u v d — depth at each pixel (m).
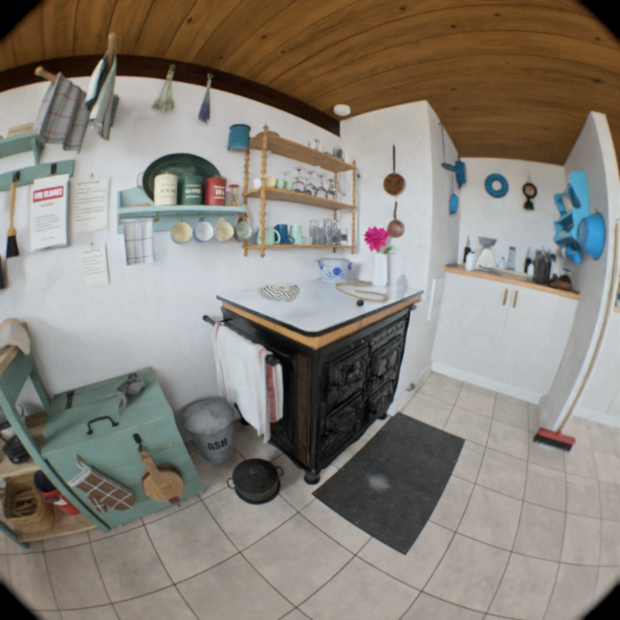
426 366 1.712
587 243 0.606
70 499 0.325
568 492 0.427
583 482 0.412
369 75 0.778
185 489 0.678
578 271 0.868
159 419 0.578
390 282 1.415
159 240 0.800
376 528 0.637
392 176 1.217
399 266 1.349
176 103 0.636
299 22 0.427
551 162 0.978
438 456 0.966
